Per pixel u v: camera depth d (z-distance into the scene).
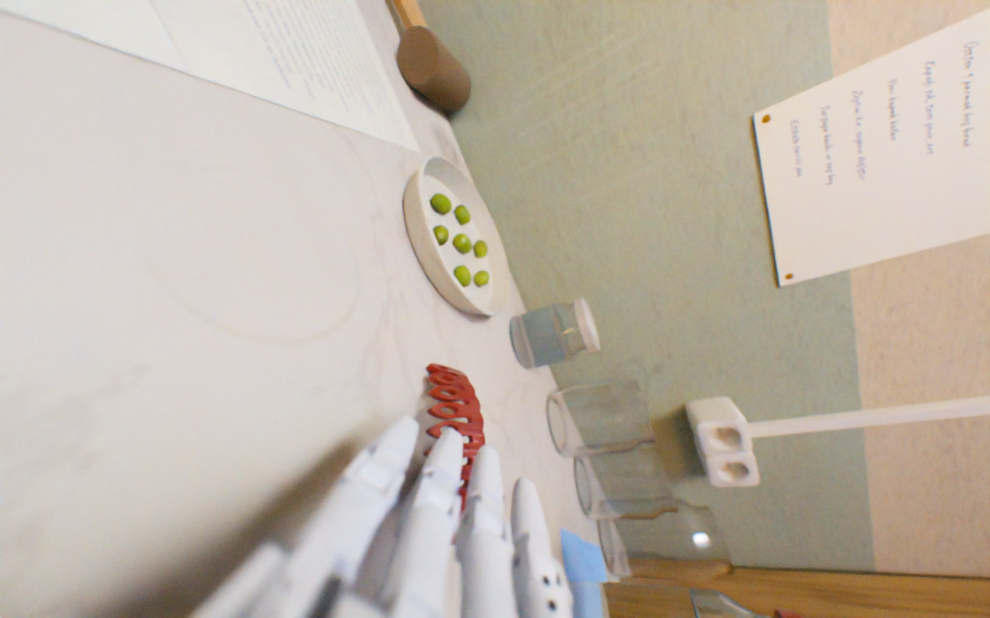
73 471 0.065
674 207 0.352
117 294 0.079
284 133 0.143
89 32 0.089
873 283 0.329
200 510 0.081
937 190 0.286
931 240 0.301
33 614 0.057
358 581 0.113
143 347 0.080
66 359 0.069
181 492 0.079
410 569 0.056
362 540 0.056
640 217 0.366
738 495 0.479
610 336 0.435
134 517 0.071
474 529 0.080
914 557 0.437
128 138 0.090
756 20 0.278
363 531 0.057
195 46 0.116
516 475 0.258
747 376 0.404
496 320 0.324
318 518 0.055
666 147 0.333
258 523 0.091
